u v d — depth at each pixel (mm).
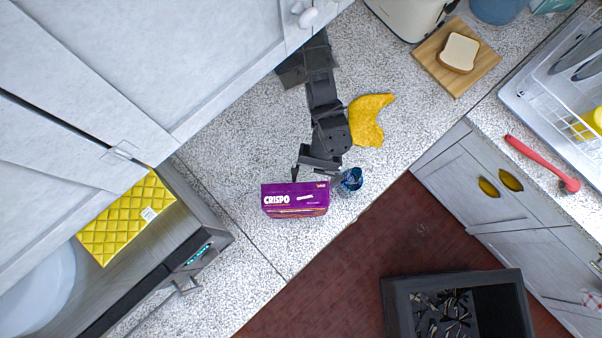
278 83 1204
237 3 483
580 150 1133
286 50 668
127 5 365
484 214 1655
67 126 434
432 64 1200
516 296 1479
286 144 1164
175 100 551
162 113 553
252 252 1099
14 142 384
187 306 1069
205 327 1058
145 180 837
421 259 1986
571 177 1144
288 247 1102
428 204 2044
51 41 326
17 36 301
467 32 1223
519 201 1335
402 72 1212
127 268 809
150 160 618
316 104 806
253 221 1117
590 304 1298
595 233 1111
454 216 2031
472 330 1882
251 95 1196
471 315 1878
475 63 1201
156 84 491
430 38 1219
